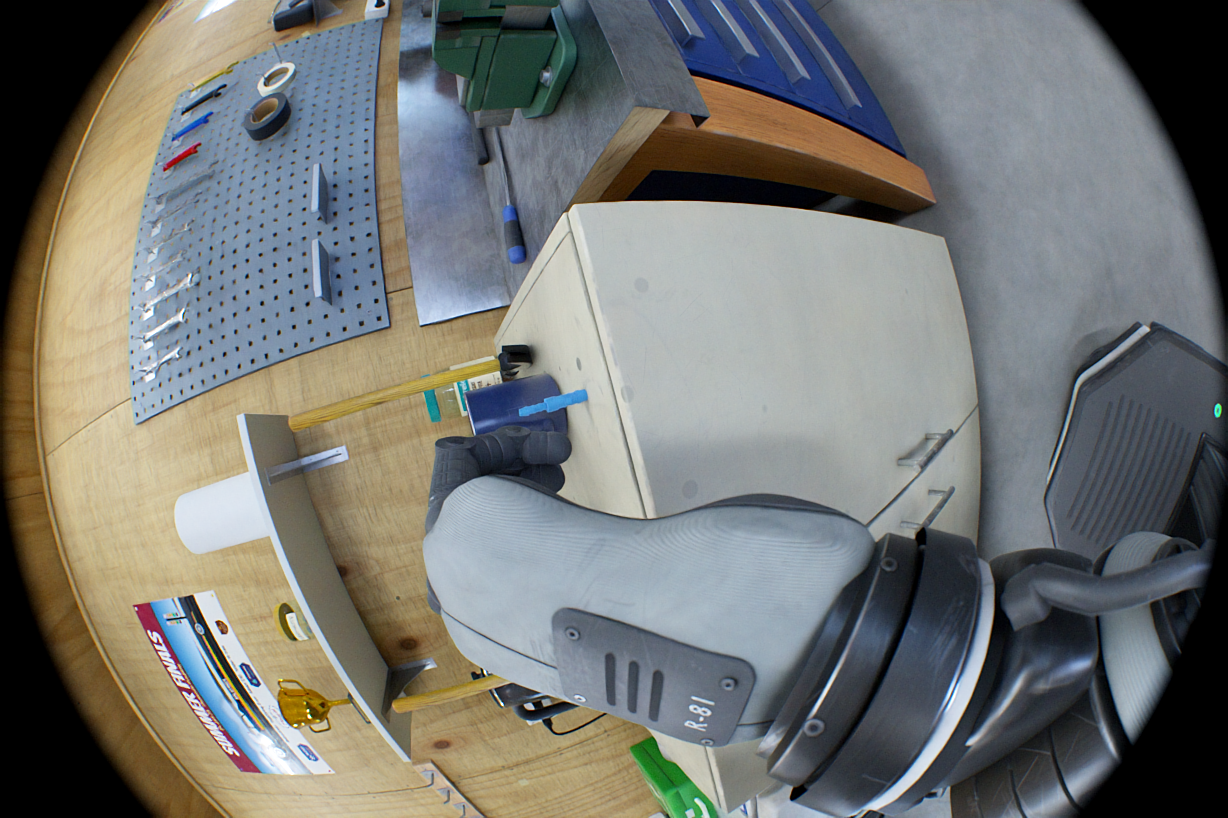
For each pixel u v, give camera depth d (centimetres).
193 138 39.5
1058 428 44.5
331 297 62.4
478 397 38.4
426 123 68.5
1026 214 40.3
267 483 44.7
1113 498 21.9
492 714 72.3
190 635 41.1
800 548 6.0
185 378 46.8
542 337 42.3
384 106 65.7
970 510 59.7
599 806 80.7
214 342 50.5
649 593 6.5
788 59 39.6
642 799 86.6
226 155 46.6
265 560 55.2
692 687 5.8
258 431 45.5
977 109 38.9
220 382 51.4
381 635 64.6
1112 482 22.4
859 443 39.0
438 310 71.1
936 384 49.8
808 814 36.6
